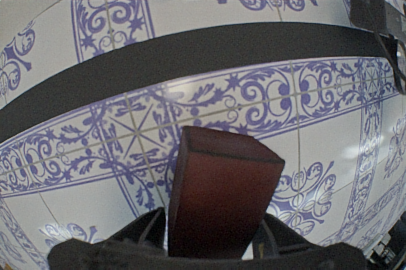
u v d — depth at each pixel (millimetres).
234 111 125
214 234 89
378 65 133
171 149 127
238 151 87
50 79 99
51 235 135
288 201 157
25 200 120
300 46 118
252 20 109
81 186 125
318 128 140
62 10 86
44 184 120
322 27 115
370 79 136
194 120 123
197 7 102
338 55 124
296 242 82
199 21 105
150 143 123
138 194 133
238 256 98
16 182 114
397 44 117
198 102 120
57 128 110
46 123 107
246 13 107
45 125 108
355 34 120
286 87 126
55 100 104
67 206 128
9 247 136
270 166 82
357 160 161
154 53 107
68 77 102
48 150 113
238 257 99
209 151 78
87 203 130
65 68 100
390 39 126
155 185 133
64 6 85
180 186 83
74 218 132
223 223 88
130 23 99
